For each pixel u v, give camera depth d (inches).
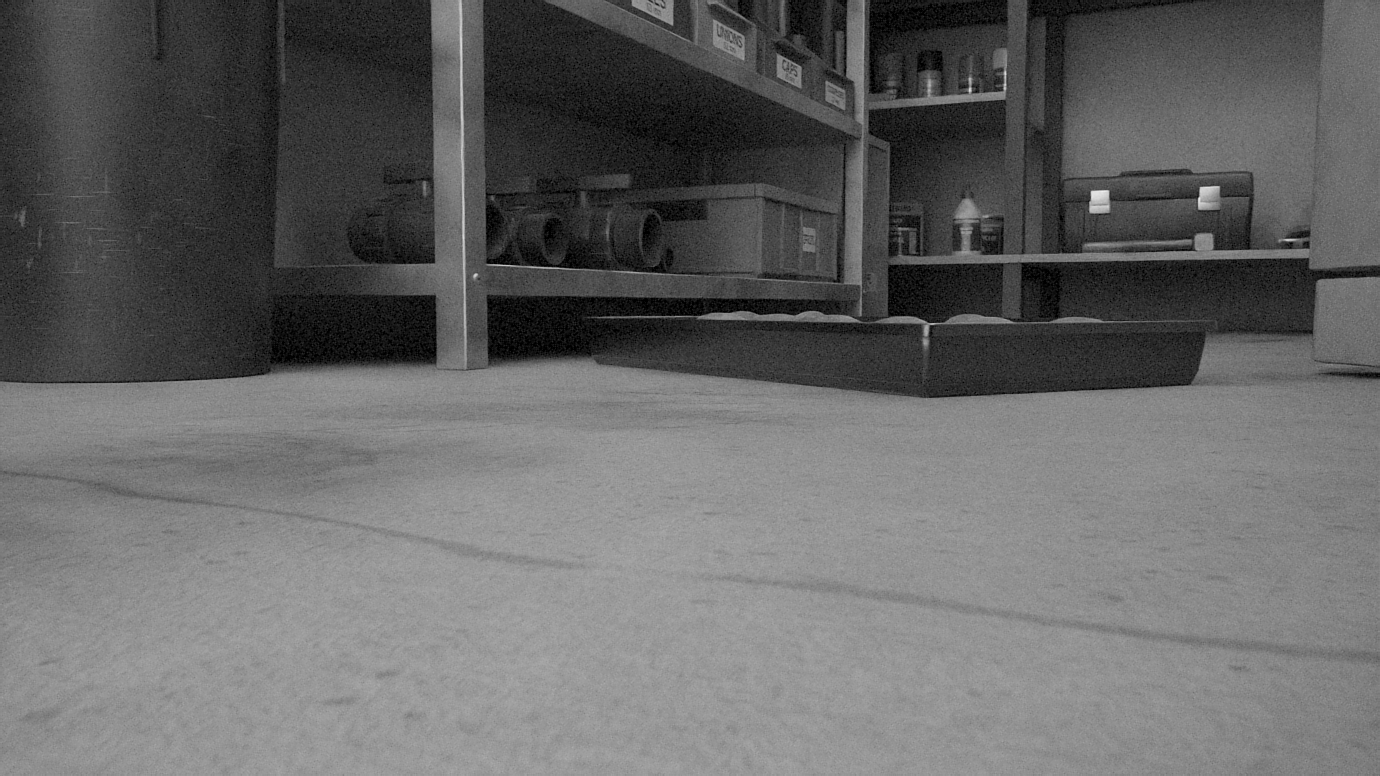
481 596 9.36
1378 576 9.99
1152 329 32.44
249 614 8.82
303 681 7.24
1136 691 7.03
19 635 8.25
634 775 5.78
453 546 11.31
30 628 8.43
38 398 29.70
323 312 56.31
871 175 101.20
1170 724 6.47
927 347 29.03
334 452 18.62
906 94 126.00
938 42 124.13
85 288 35.10
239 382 35.89
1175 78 114.30
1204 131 113.49
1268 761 5.94
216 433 21.43
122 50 34.56
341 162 57.11
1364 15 36.60
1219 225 98.79
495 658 7.71
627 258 59.94
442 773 5.81
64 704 6.82
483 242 43.07
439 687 7.12
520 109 71.03
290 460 17.66
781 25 101.24
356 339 58.48
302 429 22.12
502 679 7.28
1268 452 18.46
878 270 98.85
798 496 14.26
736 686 7.14
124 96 34.73
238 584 9.77
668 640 8.12
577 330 77.96
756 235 71.02
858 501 13.89
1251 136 111.73
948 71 123.87
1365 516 12.84
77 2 34.04
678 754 6.05
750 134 82.70
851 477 15.84
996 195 122.56
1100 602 9.14
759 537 11.74
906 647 7.95
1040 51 119.66
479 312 42.99
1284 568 10.31
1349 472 16.23
